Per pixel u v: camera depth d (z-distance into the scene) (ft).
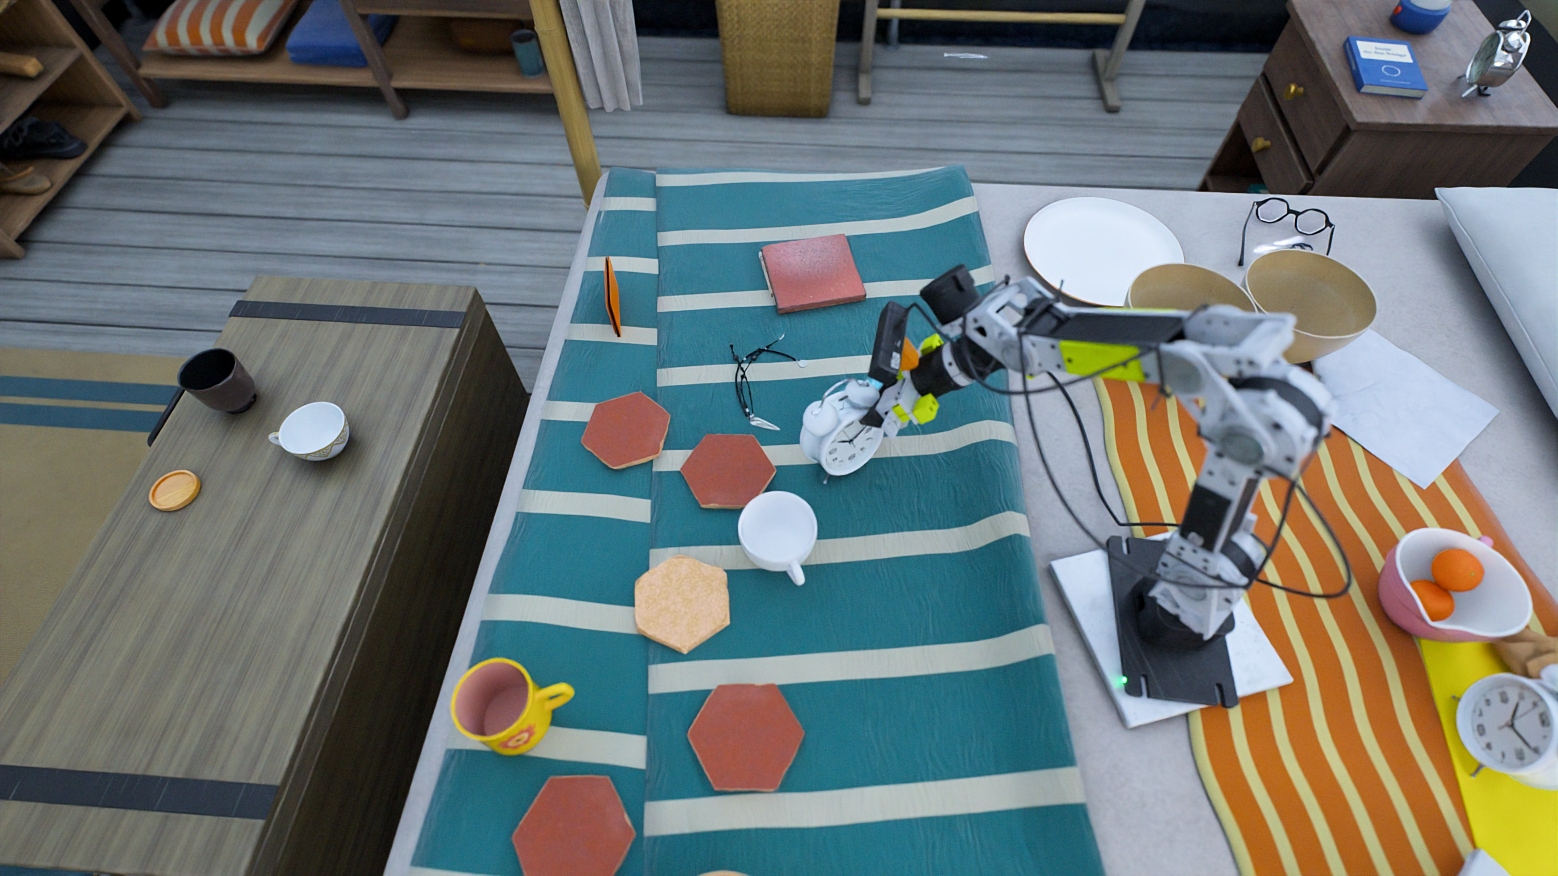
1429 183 5.445
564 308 4.266
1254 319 2.201
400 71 7.960
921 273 4.335
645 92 8.439
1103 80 8.282
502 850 2.790
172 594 3.731
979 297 2.953
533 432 3.800
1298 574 3.335
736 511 3.526
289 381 4.434
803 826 2.816
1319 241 4.451
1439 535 3.144
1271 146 6.043
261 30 7.958
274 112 8.309
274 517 3.953
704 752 2.919
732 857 2.764
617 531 3.485
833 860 2.755
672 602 3.245
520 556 3.423
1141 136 7.910
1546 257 3.843
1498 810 2.824
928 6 8.643
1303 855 2.755
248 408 4.322
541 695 2.825
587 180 5.157
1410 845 2.770
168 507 3.955
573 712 3.052
